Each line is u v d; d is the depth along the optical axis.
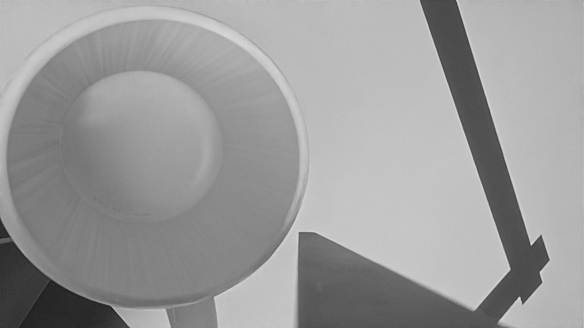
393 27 0.247
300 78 0.220
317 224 0.236
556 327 0.381
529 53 0.314
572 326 0.395
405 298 0.050
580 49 0.347
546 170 0.343
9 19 0.156
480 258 0.314
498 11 0.291
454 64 0.275
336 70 0.231
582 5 0.341
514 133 0.316
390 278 0.061
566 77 0.342
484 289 0.320
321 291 0.054
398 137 0.259
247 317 0.221
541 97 0.328
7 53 0.157
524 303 0.350
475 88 0.288
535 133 0.329
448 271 0.297
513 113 0.313
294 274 0.233
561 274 0.374
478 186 0.303
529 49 0.313
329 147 0.234
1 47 0.156
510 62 0.304
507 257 0.330
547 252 0.358
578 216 0.377
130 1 0.176
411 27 0.254
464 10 0.274
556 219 0.359
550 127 0.339
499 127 0.306
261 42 0.207
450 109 0.279
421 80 0.263
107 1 0.172
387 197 0.260
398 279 0.060
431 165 0.276
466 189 0.296
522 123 0.320
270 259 0.224
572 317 0.393
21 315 0.108
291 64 0.217
